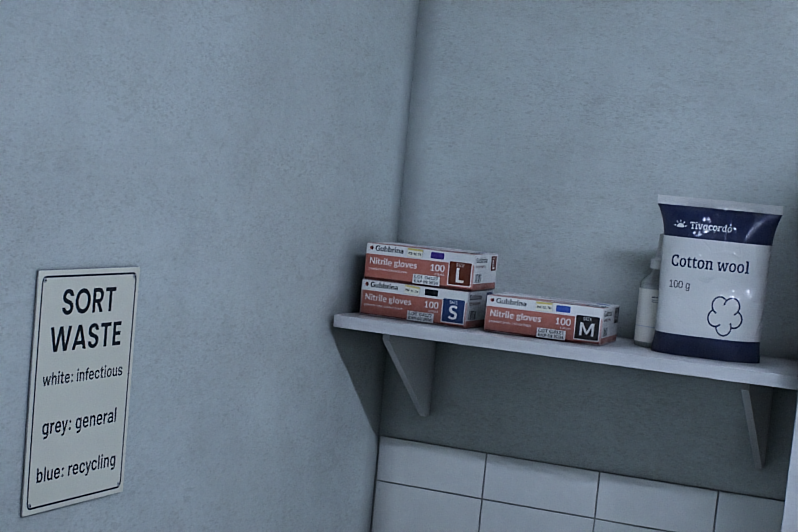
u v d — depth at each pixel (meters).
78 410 1.894
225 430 2.238
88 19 1.831
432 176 2.681
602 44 2.553
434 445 2.685
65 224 1.837
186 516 2.164
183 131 2.049
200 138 2.090
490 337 2.387
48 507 1.858
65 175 1.826
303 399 2.452
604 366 2.563
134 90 1.935
